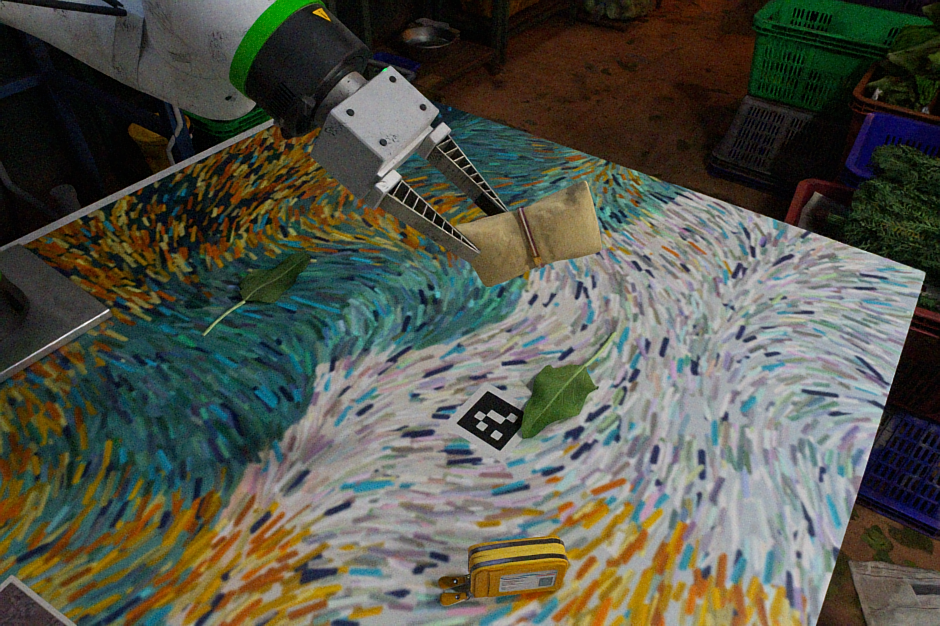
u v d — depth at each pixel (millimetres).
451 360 929
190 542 718
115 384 886
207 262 1086
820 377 915
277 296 1018
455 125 1466
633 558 713
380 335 964
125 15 570
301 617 660
